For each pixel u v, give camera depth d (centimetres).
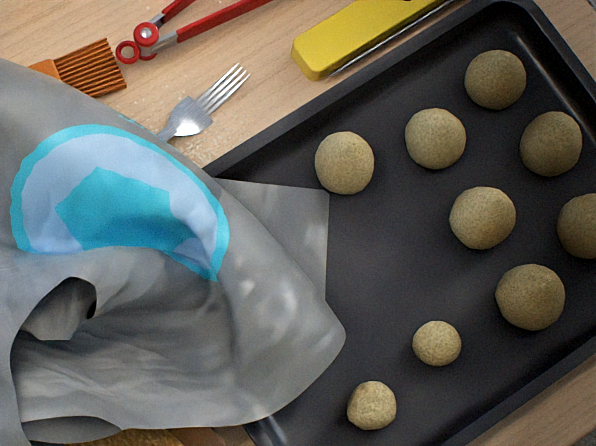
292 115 95.5
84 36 99.1
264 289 86.8
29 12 99.5
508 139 97.0
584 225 91.0
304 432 92.6
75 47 98.9
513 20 98.4
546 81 97.9
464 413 92.6
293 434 92.6
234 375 89.8
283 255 88.5
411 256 95.2
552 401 93.1
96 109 89.9
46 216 91.3
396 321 94.2
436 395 93.1
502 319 94.2
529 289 89.3
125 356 89.8
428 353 91.4
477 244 92.7
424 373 93.4
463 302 94.5
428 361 91.7
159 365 89.8
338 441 92.5
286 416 92.9
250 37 98.9
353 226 95.7
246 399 89.1
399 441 92.4
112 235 91.7
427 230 95.6
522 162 96.6
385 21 97.2
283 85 98.1
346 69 98.4
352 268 95.1
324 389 93.3
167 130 96.6
